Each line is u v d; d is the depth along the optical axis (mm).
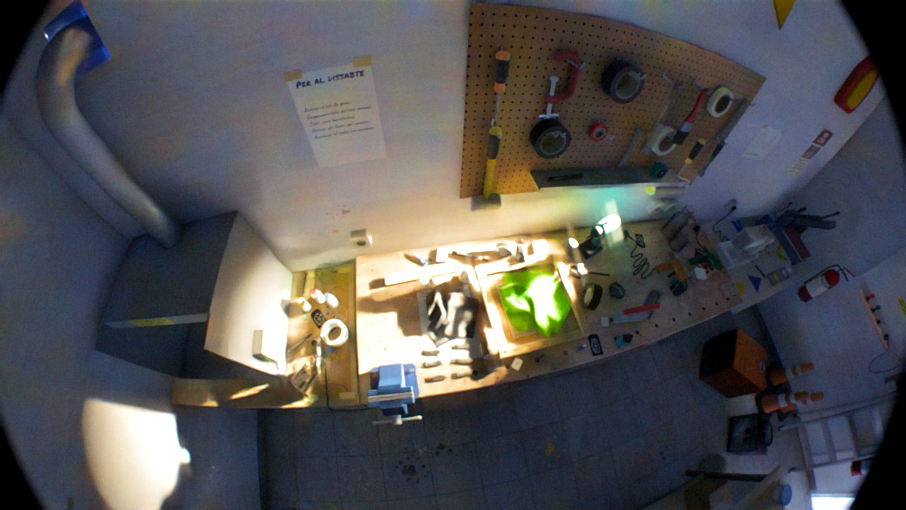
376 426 1595
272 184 786
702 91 577
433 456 1503
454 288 1119
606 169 928
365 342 1006
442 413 1648
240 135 616
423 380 936
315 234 1034
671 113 719
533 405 1663
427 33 511
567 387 1715
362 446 1523
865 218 761
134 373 713
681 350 1795
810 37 367
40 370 323
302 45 475
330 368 995
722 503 865
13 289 274
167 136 535
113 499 408
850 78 410
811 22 320
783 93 605
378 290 1120
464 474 1443
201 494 825
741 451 1176
